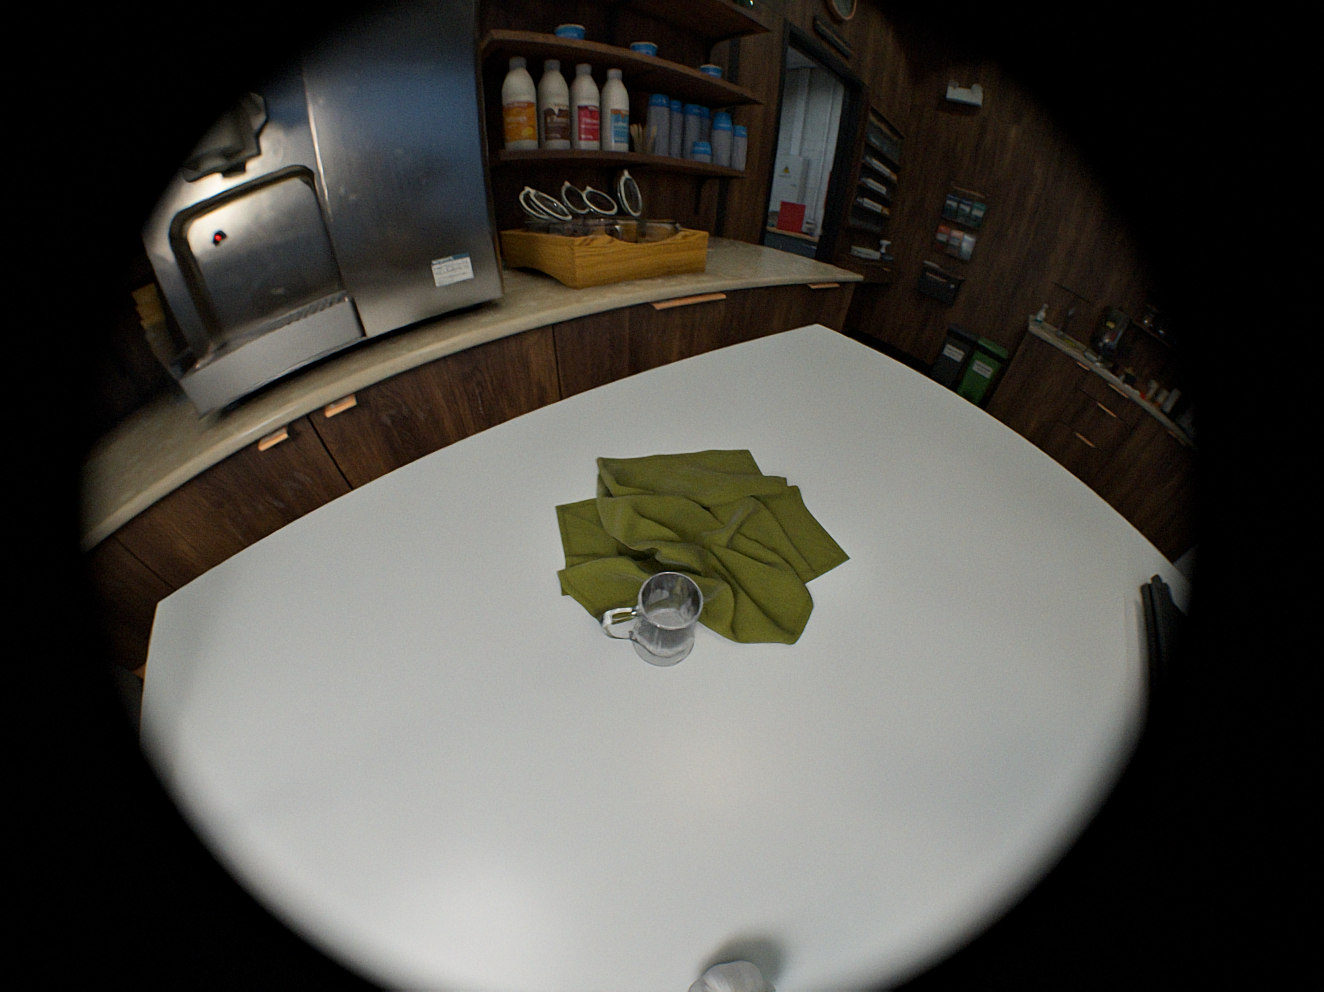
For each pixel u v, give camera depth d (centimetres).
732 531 31.7
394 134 26.2
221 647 20.5
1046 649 22.1
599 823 16.9
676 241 65.1
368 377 38.4
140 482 22.4
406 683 22.4
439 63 22.6
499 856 14.8
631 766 19.7
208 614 22.4
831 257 211.5
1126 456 112.9
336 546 30.9
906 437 47.5
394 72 20.5
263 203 26.7
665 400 51.0
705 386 54.4
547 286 62.5
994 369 192.6
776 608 28.0
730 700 23.0
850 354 69.8
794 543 33.0
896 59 112.0
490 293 49.2
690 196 124.5
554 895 13.3
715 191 129.0
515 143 62.6
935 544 32.8
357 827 14.1
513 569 30.6
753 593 29.0
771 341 70.6
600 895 13.5
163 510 25.0
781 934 11.1
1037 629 23.9
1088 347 133.7
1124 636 20.2
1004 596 27.3
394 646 24.4
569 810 17.4
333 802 14.8
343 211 28.7
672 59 77.5
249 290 32.4
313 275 38.7
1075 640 21.9
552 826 16.6
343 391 37.0
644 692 23.5
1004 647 23.3
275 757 15.6
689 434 45.2
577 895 13.5
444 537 32.7
